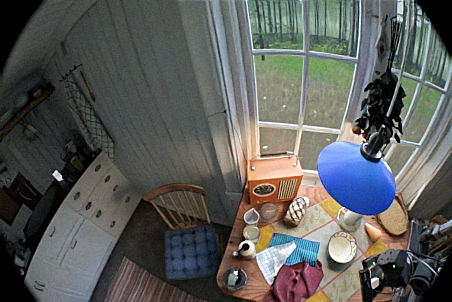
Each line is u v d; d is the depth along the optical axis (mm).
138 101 715
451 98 220
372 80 404
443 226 235
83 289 843
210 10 359
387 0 176
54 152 1103
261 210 843
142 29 437
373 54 346
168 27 422
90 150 1244
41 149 937
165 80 591
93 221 1170
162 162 1061
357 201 302
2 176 459
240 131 785
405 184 633
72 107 862
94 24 420
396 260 190
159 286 1119
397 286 166
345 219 669
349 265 516
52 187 984
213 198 1208
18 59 265
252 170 753
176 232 1055
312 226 717
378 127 425
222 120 644
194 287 1119
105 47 513
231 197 1078
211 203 1287
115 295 992
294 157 769
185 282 1157
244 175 992
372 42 324
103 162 1312
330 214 737
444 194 418
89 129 955
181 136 809
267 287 548
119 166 1429
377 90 376
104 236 1285
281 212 813
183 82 579
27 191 752
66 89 738
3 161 478
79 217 1019
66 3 238
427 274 97
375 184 291
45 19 217
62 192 941
